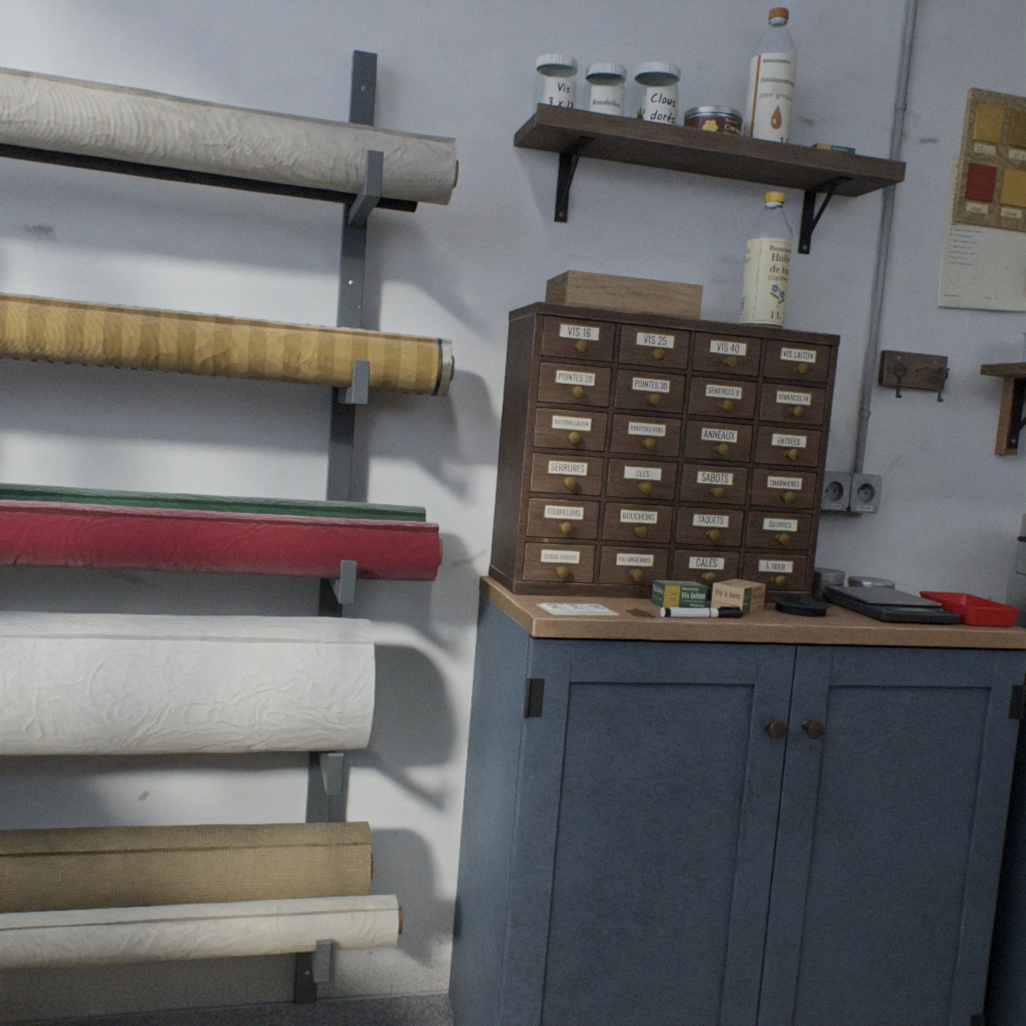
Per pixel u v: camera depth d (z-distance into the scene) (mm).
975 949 1784
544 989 1590
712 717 1610
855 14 1943
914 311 2049
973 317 2084
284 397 1757
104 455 1695
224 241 1704
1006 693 1739
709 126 1771
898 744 1704
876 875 1723
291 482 1777
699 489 1744
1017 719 1751
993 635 1707
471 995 1755
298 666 1558
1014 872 1887
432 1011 1947
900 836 1726
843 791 1687
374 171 1451
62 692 1459
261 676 1538
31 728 1460
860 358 2030
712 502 1754
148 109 1430
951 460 2110
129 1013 1806
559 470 1676
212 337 1466
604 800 1579
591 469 1690
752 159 1768
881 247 1998
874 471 2068
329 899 1618
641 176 1873
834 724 1668
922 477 2098
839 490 2014
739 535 1773
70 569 1702
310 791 1795
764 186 1936
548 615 1522
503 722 1644
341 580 1506
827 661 1643
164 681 1499
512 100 1798
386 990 1929
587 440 1682
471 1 1761
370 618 1840
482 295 1824
